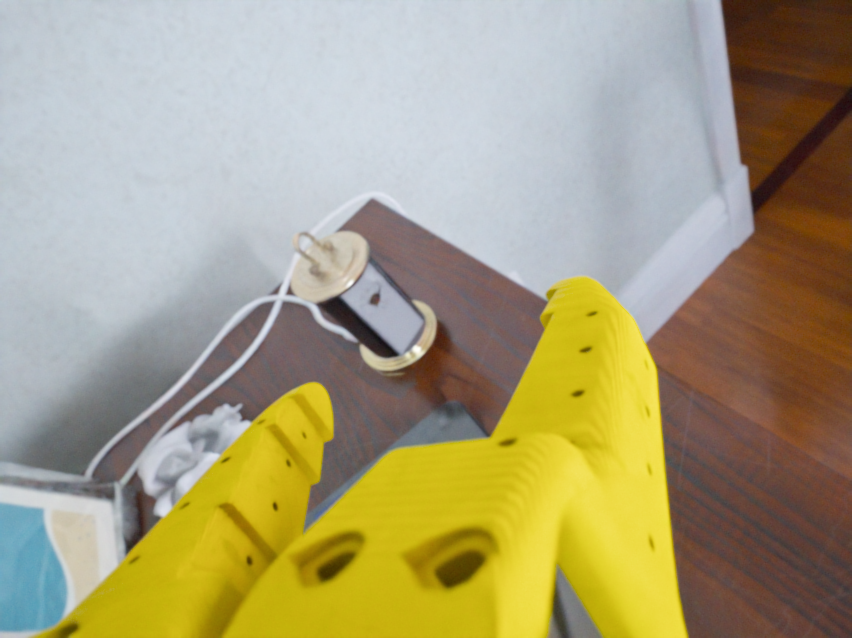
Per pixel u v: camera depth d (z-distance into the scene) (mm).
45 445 660
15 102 506
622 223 1100
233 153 632
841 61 1528
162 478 454
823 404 1120
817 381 1146
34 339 602
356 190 740
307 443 111
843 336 1171
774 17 1704
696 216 1225
